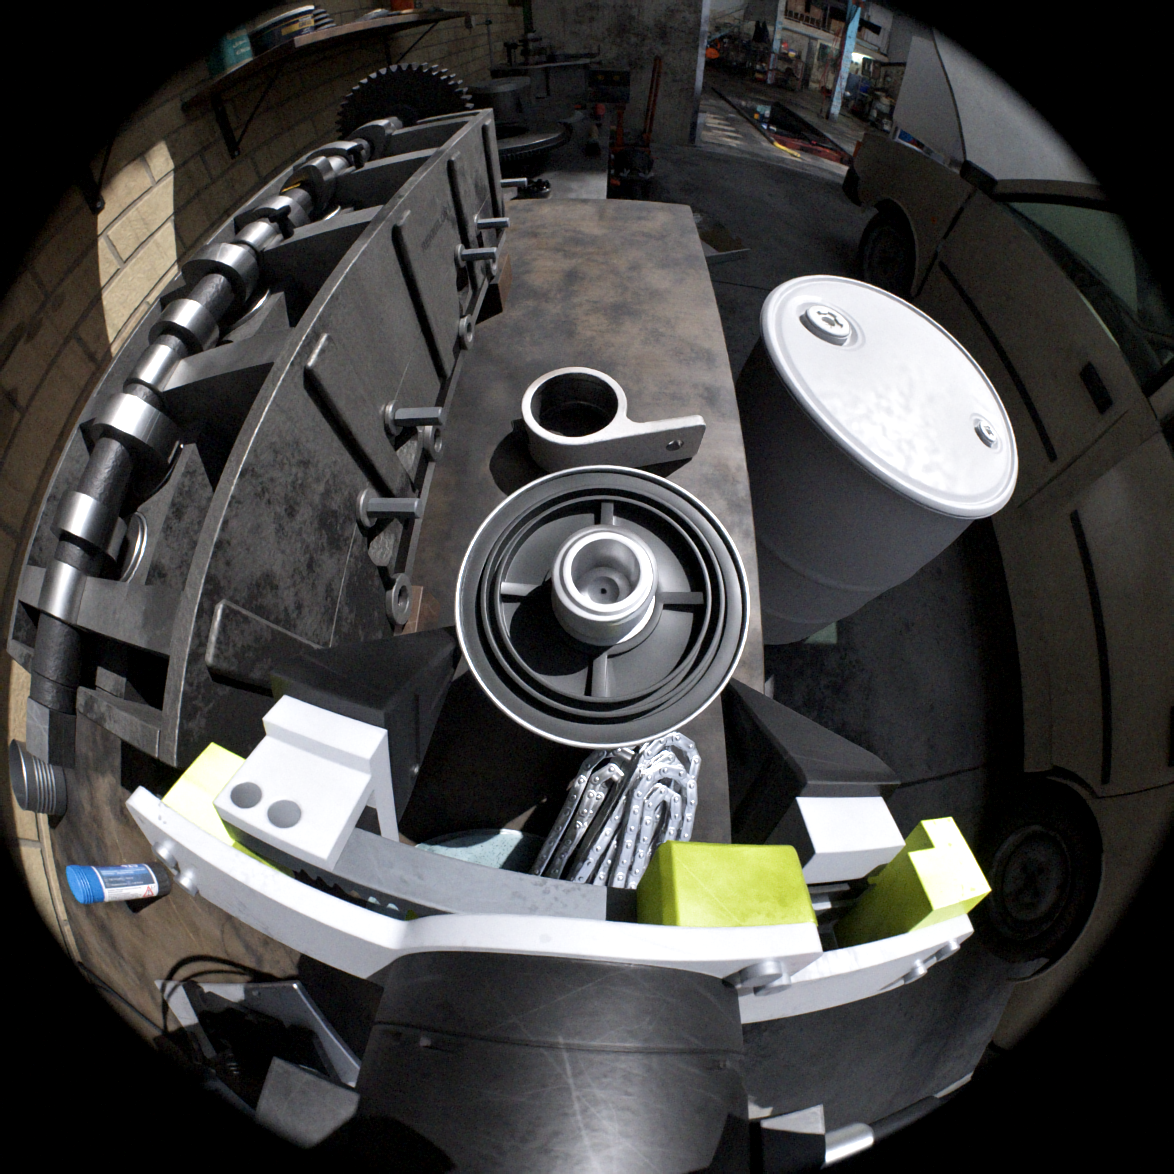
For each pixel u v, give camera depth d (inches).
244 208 7.07
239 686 3.78
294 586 4.87
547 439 9.63
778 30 143.91
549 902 2.26
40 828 5.77
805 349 20.65
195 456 5.00
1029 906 20.62
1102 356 18.30
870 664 42.98
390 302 6.41
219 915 6.65
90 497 3.40
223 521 3.54
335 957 1.98
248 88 10.04
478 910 2.11
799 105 161.50
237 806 2.05
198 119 8.37
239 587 3.84
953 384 20.51
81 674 3.65
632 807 7.04
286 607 4.70
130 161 5.94
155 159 7.57
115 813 7.20
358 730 2.84
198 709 3.11
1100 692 20.61
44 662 2.55
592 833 7.53
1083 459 24.28
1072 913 13.35
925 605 45.17
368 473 6.64
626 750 7.85
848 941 2.50
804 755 3.31
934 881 2.09
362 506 6.33
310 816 2.22
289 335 4.46
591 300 13.32
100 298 9.18
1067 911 14.25
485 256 9.01
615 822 7.10
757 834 3.32
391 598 7.53
